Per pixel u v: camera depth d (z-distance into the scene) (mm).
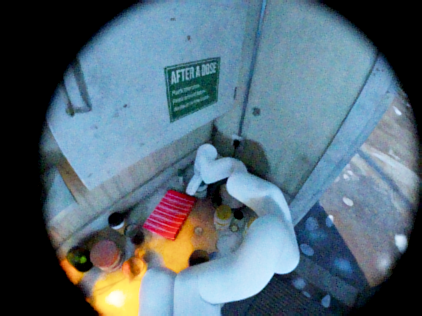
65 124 254
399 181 2620
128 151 399
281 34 576
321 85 598
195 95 489
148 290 338
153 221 758
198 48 406
